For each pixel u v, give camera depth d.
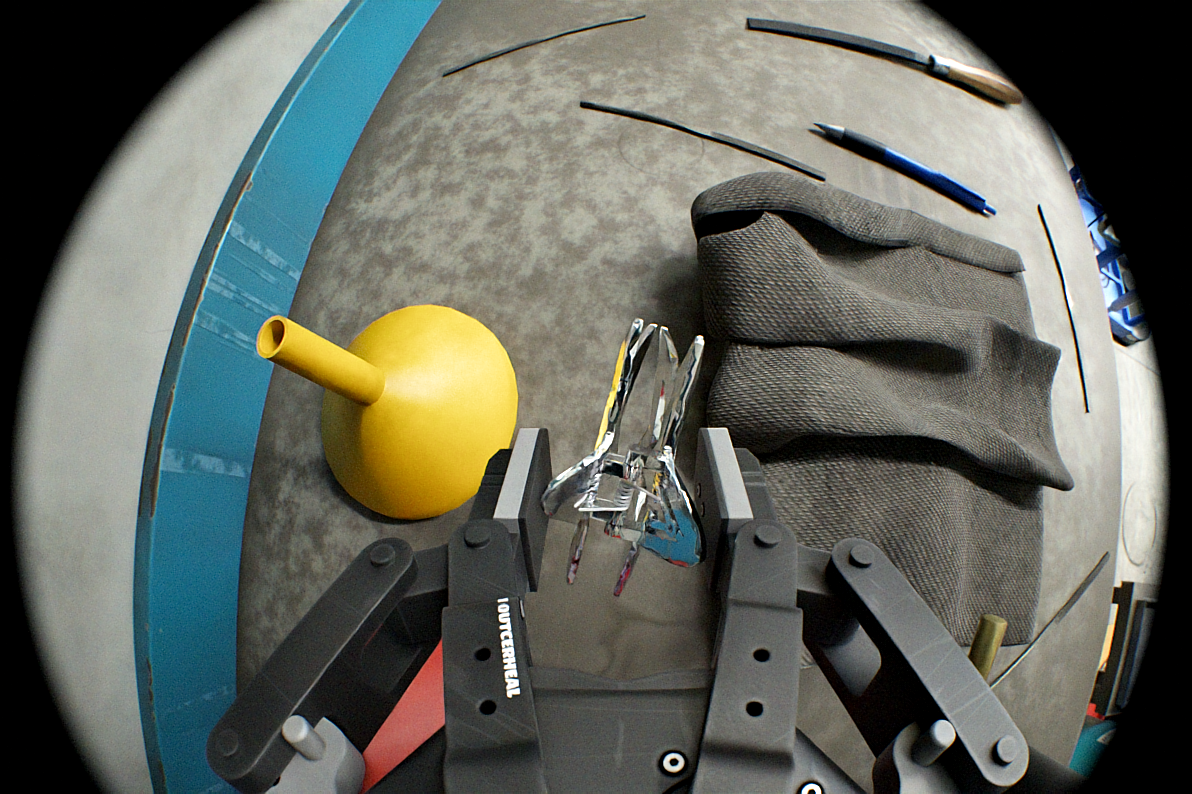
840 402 0.196
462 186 0.273
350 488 0.249
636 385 0.251
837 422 0.194
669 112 0.264
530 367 0.258
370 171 0.284
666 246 0.255
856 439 0.212
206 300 0.205
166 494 0.201
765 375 0.210
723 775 0.053
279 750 0.063
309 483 0.267
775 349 0.215
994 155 0.236
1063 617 0.208
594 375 0.253
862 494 0.205
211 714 0.235
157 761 0.183
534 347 0.258
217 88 0.164
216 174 0.197
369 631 0.084
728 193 0.204
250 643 0.265
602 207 0.262
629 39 0.274
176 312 0.204
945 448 0.213
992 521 0.220
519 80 0.279
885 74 0.250
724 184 0.206
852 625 0.091
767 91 0.258
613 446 0.176
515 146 0.272
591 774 0.062
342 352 0.180
